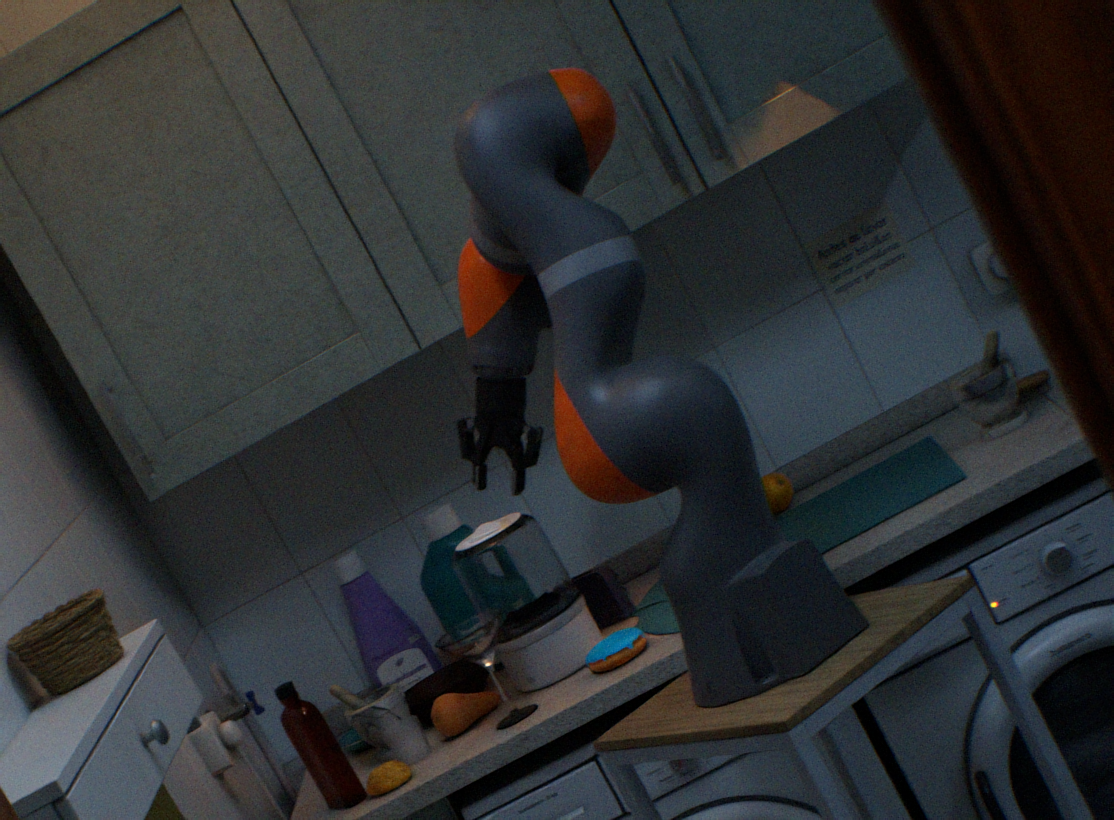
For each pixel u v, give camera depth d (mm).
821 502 4300
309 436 4526
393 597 4596
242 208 4109
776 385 4453
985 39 1173
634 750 3625
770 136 4023
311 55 4031
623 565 4539
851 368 4438
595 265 3439
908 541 3876
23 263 4146
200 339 4170
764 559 3446
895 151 4335
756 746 3389
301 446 4532
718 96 4018
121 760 3178
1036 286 1283
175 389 4194
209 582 4608
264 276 4136
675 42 3993
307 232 4105
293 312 4149
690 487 3448
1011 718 3928
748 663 3482
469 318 3862
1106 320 1206
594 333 3455
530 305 3831
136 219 4124
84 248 4141
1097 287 1201
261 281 4139
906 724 3986
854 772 3880
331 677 4642
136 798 3160
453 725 4151
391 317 4134
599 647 4080
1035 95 1179
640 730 3621
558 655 4136
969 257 4367
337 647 4627
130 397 4194
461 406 4496
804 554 3442
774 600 3422
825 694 3342
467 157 3464
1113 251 1194
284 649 4634
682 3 3984
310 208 4095
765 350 4438
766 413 4467
